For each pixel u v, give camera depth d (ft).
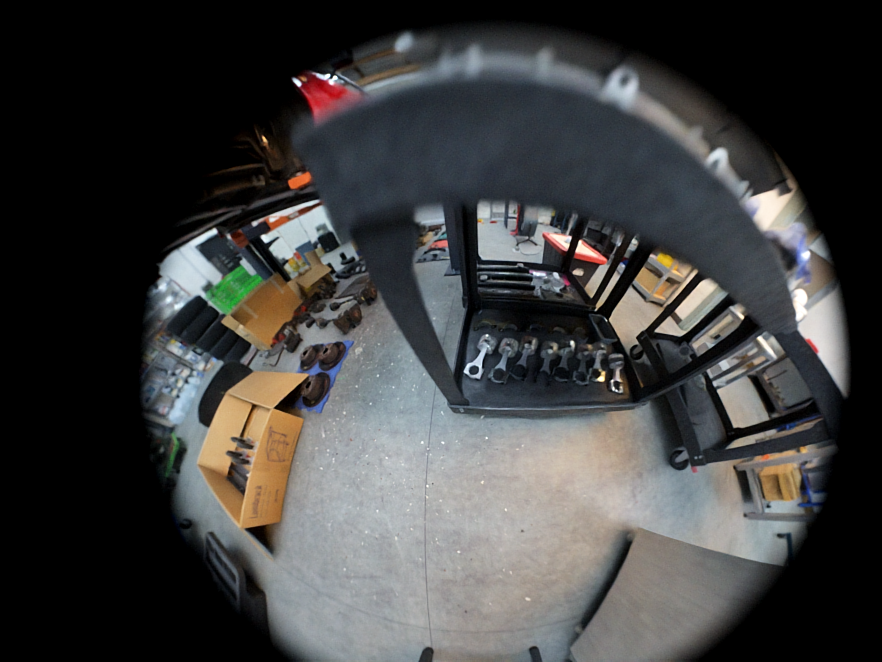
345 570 0.922
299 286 3.867
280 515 1.006
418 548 1.356
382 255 0.376
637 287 5.312
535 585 1.120
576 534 1.503
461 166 0.187
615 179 0.171
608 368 2.331
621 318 4.098
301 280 3.758
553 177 0.199
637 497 1.685
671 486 1.672
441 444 2.189
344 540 1.189
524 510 1.734
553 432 2.338
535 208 0.265
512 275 3.544
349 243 10.836
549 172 0.192
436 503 1.735
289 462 1.549
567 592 1.013
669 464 1.897
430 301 4.020
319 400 2.269
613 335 2.480
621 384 2.071
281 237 6.306
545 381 2.166
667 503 1.524
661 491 1.663
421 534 1.473
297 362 2.819
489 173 0.202
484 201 0.256
